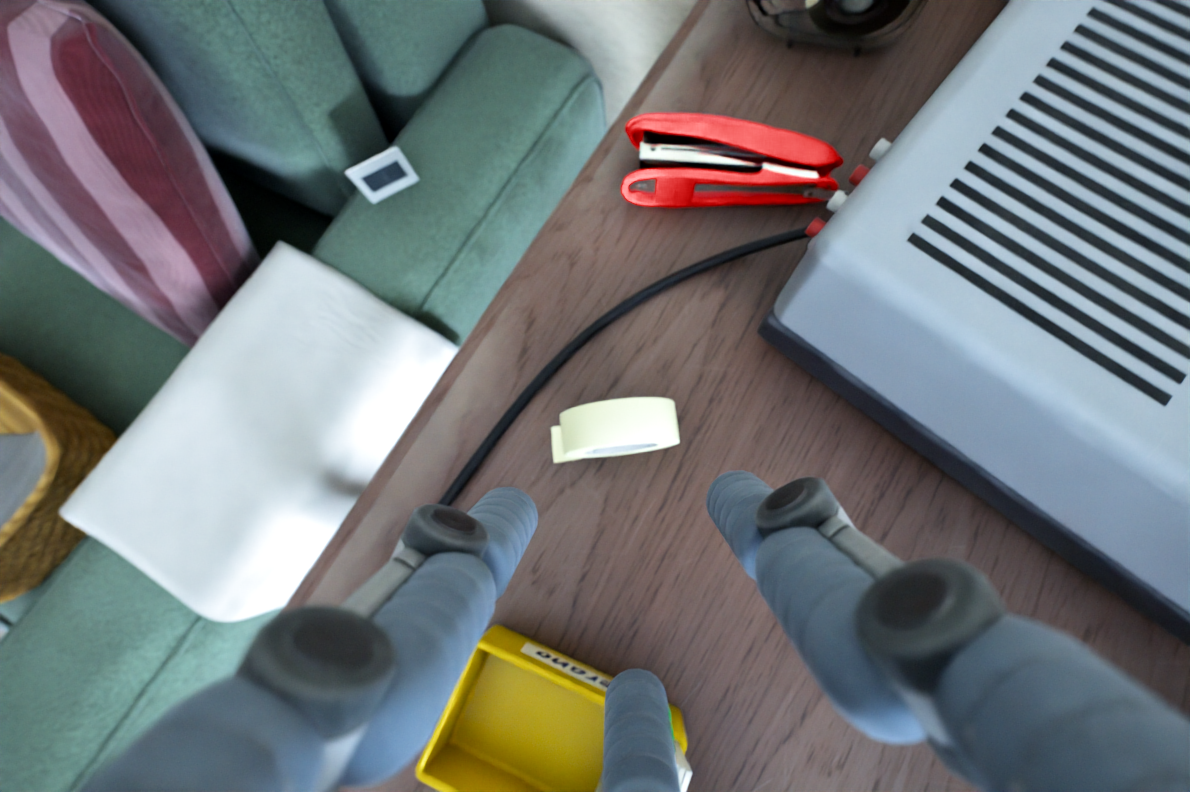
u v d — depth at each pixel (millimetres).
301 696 53
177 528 468
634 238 319
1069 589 267
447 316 549
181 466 481
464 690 251
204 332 558
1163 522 184
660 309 309
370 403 489
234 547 459
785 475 285
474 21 581
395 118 628
